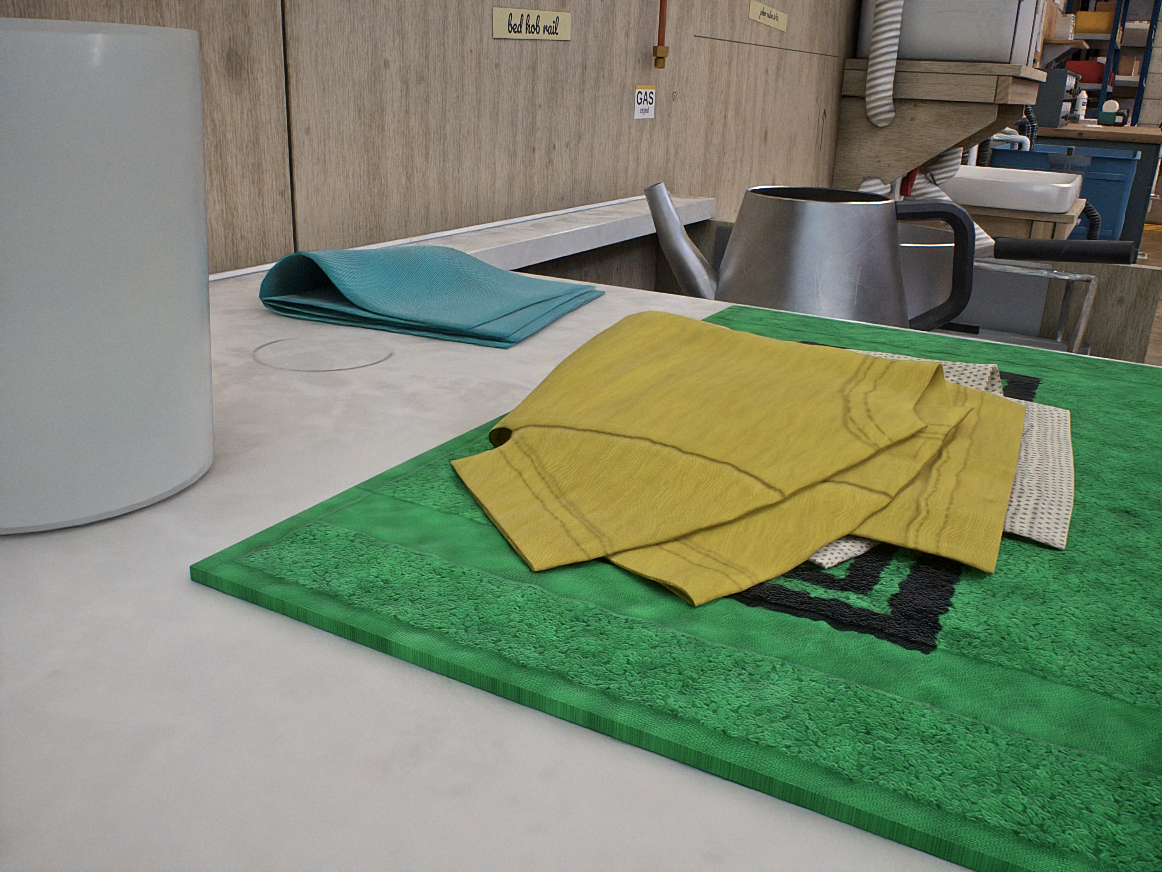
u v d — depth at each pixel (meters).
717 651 0.223
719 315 0.548
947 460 0.301
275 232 0.650
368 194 0.722
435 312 0.516
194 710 0.202
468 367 0.447
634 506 0.282
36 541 0.270
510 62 0.847
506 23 0.829
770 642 0.227
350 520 0.281
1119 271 0.953
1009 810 0.176
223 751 0.190
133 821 0.171
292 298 0.528
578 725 0.202
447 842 0.170
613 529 0.271
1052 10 4.974
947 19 1.649
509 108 0.859
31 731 0.193
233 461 0.331
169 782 0.181
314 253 0.525
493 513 0.283
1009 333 0.995
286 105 0.642
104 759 0.186
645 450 0.300
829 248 0.656
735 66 1.293
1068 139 4.067
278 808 0.176
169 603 0.242
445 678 0.216
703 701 0.205
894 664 0.220
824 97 1.667
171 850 0.165
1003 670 0.219
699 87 1.205
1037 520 0.286
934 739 0.194
